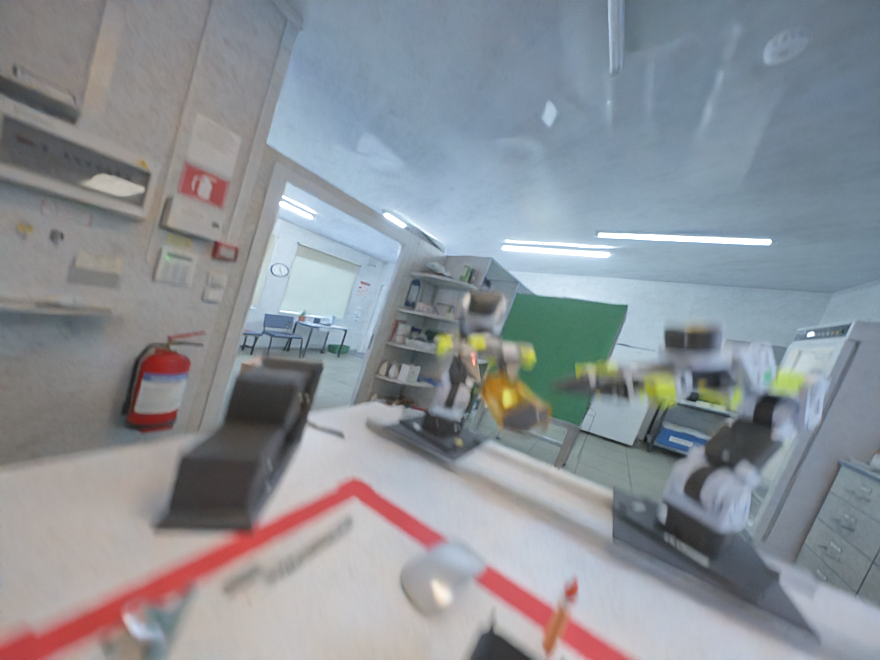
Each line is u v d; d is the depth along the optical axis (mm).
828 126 1204
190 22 961
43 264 884
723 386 349
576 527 474
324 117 1789
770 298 3334
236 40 1062
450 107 1506
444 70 1293
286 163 1324
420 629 280
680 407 3638
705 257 2788
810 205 1726
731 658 312
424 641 270
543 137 1592
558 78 1225
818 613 401
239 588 285
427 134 1760
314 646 250
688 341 351
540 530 463
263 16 1100
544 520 491
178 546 317
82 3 796
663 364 373
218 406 1426
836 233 1963
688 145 1450
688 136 1394
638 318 3963
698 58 1041
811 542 1535
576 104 1337
